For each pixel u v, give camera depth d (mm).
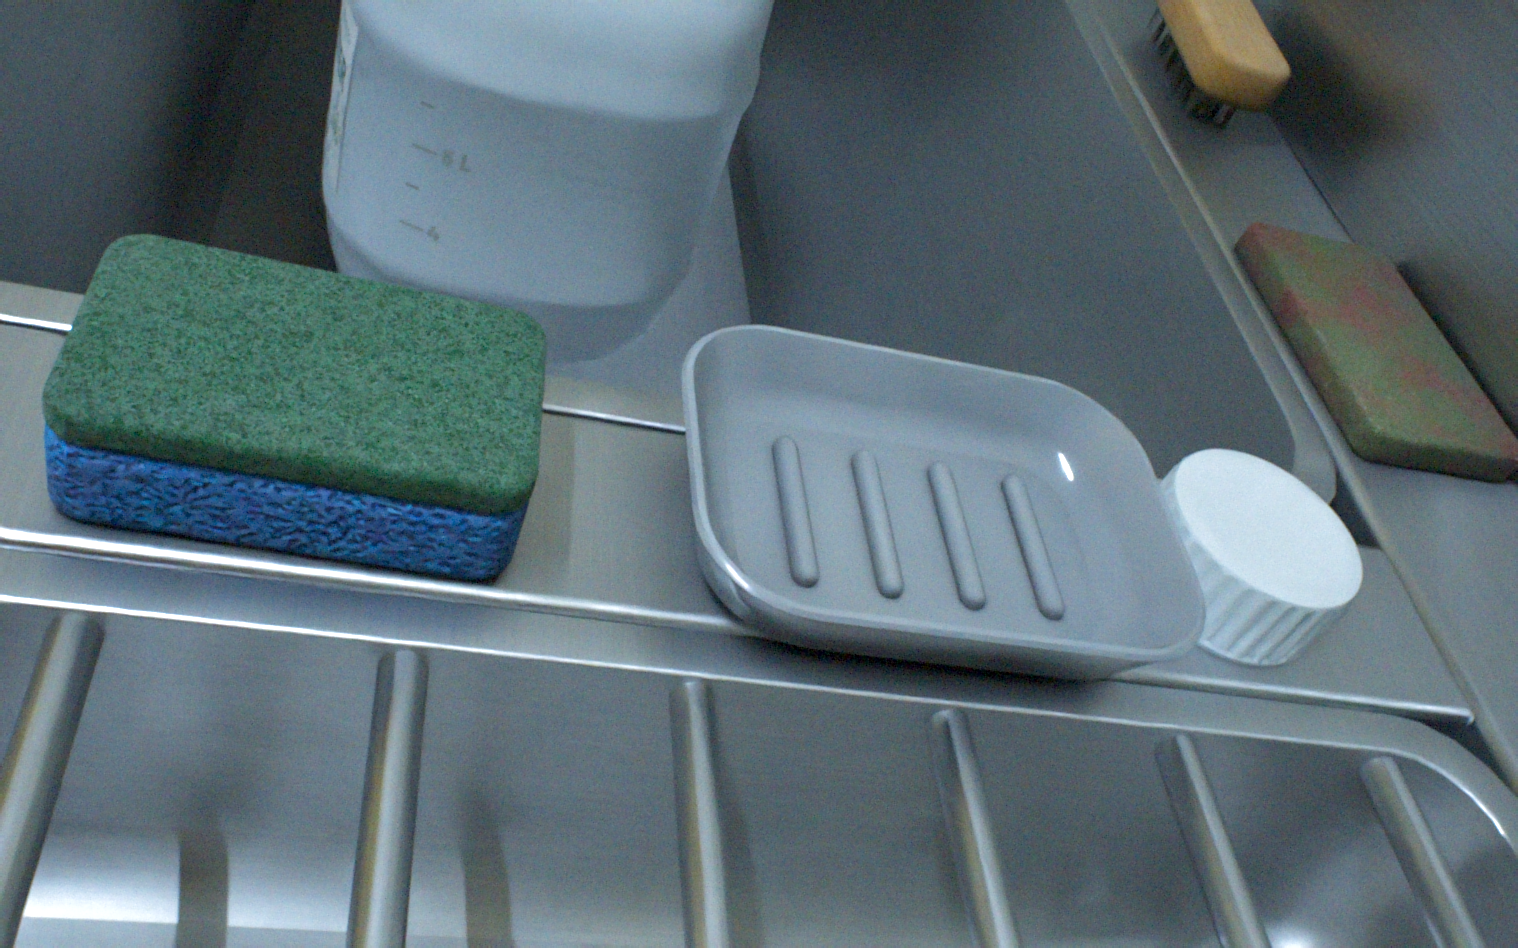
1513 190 447
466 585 271
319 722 272
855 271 782
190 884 287
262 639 253
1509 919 314
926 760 306
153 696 261
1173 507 327
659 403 328
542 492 295
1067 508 340
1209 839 292
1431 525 399
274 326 262
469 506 254
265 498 249
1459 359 453
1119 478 337
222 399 245
